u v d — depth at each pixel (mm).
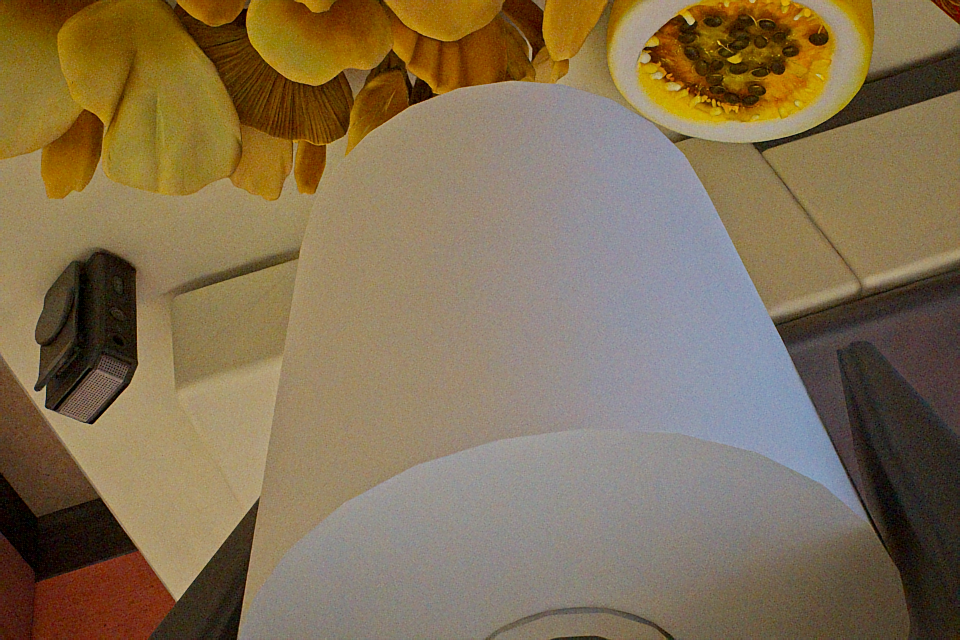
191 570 450
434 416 69
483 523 69
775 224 316
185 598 86
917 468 74
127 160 228
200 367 320
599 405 67
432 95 288
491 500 68
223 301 339
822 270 300
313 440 77
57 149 237
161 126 231
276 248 350
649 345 73
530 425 66
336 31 246
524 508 68
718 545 71
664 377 70
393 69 267
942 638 69
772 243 311
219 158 238
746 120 314
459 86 267
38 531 1505
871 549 71
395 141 108
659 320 76
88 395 307
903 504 71
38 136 225
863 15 272
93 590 1424
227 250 346
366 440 71
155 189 232
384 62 269
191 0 233
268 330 325
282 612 72
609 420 66
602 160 98
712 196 330
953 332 295
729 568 72
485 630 74
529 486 67
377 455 69
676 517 69
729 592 73
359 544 69
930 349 298
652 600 73
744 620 75
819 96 298
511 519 69
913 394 82
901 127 336
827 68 289
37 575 1455
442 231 88
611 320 75
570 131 102
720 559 71
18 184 314
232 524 436
